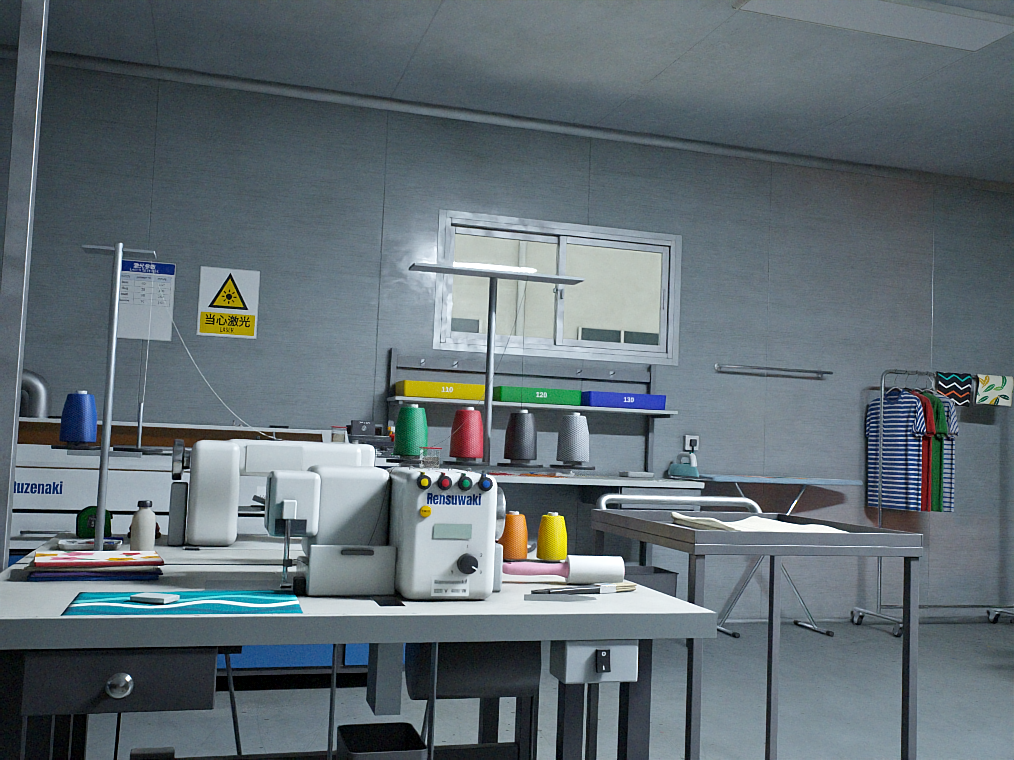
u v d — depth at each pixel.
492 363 2.022
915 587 1.987
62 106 5.035
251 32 4.651
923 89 5.017
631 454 5.817
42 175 4.992
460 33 4.562
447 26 4.492
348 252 5.407
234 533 2.175
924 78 4.873
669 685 4.326
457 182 5.601
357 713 3.684
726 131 5.797
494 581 1.683
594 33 4.501
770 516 2.490
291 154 5.347
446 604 1.541
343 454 2.252
